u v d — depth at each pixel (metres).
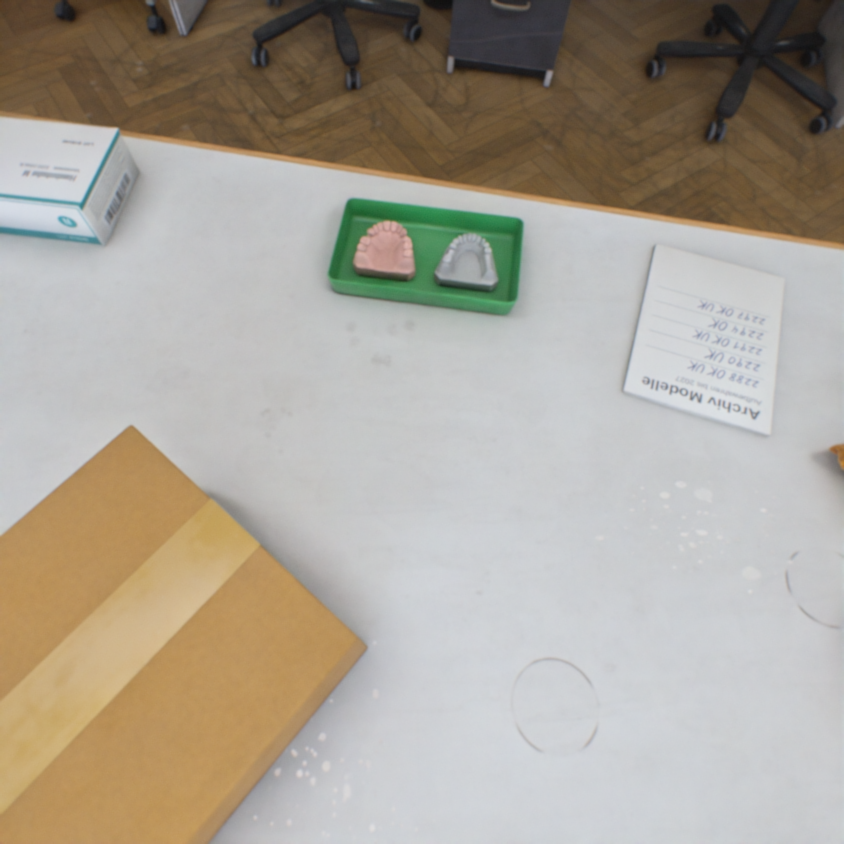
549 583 0.516
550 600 0.510
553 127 2.010
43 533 0.373
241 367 0.610
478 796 0.447
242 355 0.616
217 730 0.326
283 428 0.580
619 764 0.457
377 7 2.108
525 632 0.498
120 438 0.402
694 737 0.465
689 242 0.686
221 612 0.353
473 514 0.543
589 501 0.549
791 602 0.510
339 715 0.470
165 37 2.214
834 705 0.476
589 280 0.661
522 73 2.118
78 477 0.389
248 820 0.440
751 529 0.538
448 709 0.473
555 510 0.545
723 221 1.829
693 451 0.572
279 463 0.564
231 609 0.353
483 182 1.895
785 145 1.978
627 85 2.108
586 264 0.671
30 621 0.350
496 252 0.676
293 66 2.144
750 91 2.098
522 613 0.505
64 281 0.657
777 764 0.457
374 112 2.038
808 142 1.985
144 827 0.306
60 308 0.641
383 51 2.184
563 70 2.142
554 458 0.568
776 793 0.449
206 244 0.681
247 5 2.304
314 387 0.600
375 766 0.455
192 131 1.991
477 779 0.452
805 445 0.575
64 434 0.576
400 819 0.441
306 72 2.129
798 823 0.441
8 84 2.092
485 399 0.595
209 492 0.551
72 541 0.371
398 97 2.073
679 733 0.466
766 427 0.577
